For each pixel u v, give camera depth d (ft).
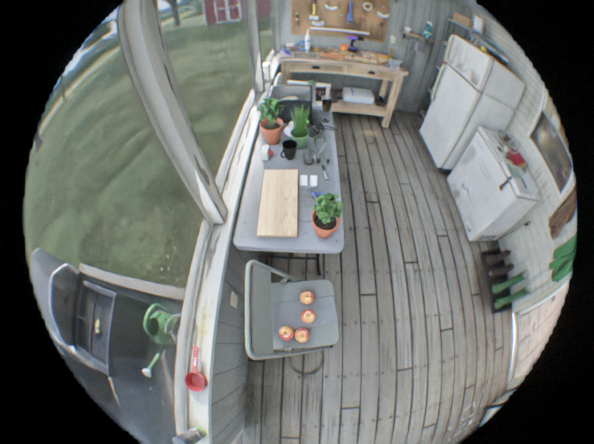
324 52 7.034
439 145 6.935
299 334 3.330
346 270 5.652
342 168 7.578
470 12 4.014
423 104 9.358
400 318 4.916
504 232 5.385
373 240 6.111
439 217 6.525
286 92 5.025
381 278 5.512
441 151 6.838
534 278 3.816
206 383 2.088
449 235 6.161
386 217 6.520
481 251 5.809
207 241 3.174
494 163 4.608
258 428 3.440
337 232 3.518
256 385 4.084
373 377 4.156
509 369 3.345
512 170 3.974
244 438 3.233
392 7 5.506
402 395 3.809
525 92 3.444
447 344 4.400
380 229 6.299
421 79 8.255
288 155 4.194
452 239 6.082
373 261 5.770
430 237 6.137
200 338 2.478
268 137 4.400
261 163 4.331
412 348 4.468
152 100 1.527
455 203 6.845
